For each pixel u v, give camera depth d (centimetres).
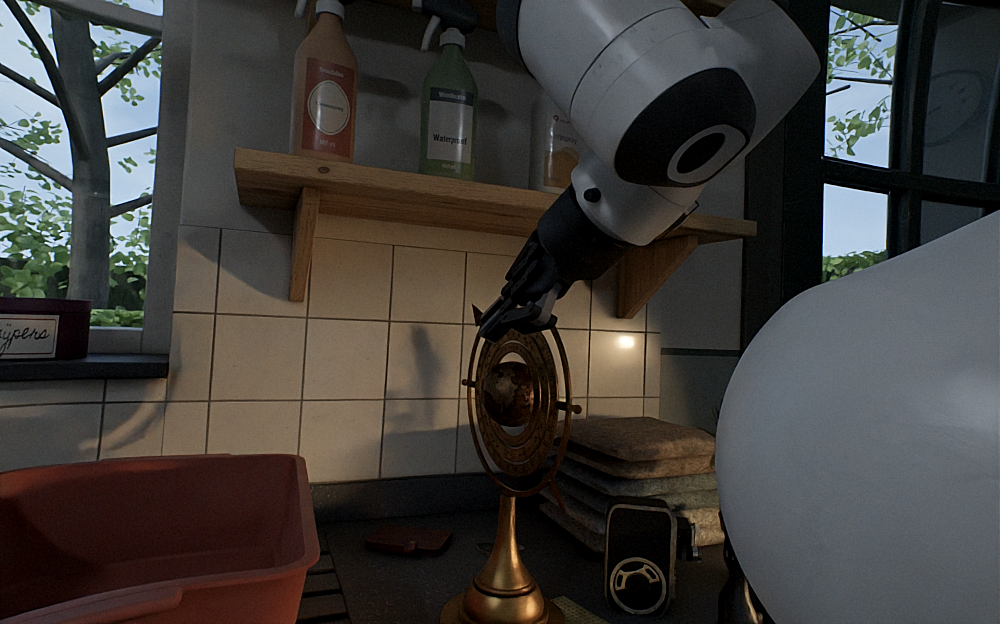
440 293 102.7
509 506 64.5
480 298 105.5
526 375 63.6
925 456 10.3
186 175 88.7
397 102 101.3
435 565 79.4
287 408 92.7
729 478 14.3
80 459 82.4
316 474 94.0
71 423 82.1
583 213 46.8
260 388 91.2
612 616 67.6
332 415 95.2
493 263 106.7
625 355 117.2
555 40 35.3
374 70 100.0
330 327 95.4
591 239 46.7
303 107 73.4
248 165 68.0
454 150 81.3
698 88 31.6
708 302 126.3
